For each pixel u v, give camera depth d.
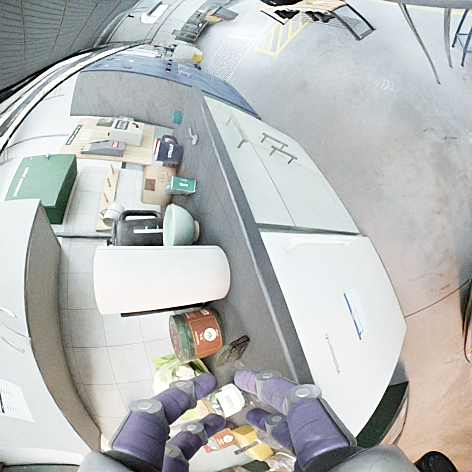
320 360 0.247
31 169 0.390
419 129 0.548
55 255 0.447
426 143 0.536
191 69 1.551
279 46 1.302
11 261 0.167
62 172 0.523
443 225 0.517
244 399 0.281
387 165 0.748
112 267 0.207
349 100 0.866
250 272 0.275
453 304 0.420
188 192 0.485
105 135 0.911
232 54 2.157
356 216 0.918
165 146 0.558
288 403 0.068
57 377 0.183
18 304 0.146
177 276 0.261
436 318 0.494
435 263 0.549
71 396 0.193
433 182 0.545
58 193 0.482
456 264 0.442
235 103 1.366
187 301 0.284
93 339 0.440
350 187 0.941
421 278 0.606
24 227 0.237
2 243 0.138
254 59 1.669
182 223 0.381
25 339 0.113
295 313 0.276
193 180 0.468
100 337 0.462
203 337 0.306
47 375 0.126
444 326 0.436
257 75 1.626
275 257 0.321
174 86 1.047
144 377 0.473
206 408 0.230
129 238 0.437
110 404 0.324
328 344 0.276
